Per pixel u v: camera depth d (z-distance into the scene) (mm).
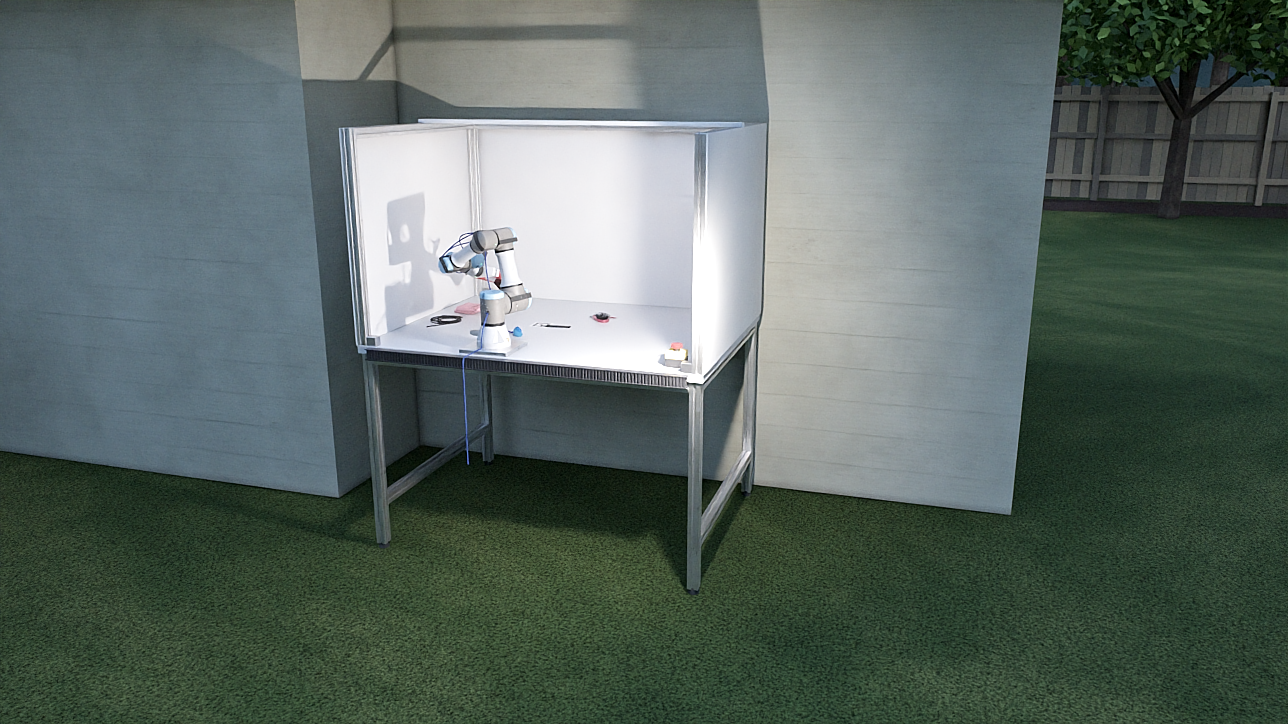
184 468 4752
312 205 4171
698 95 4291
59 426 4929
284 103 4089
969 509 4391
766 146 4259
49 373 4860
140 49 4232
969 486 4365
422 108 4696
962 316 4192
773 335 4460
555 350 3749
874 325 4313
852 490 4532
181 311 4520
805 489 4599
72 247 4617
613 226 4474
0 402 5010
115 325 4658
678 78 4299
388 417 4865
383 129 3804
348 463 4569
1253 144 15633
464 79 4596
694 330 3400
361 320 3785
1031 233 4028
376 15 4501
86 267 4622
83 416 4864
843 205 4224
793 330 4427
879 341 4324
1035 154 3950
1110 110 16114
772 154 4260
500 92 4559
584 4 4340
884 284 4256
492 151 4555
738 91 4236
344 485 4552
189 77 4194
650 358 3640
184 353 4576
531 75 4494
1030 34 3848
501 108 4577
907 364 4312
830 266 4306
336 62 4247
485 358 3649
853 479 4517
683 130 4230
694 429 3514
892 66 4027
